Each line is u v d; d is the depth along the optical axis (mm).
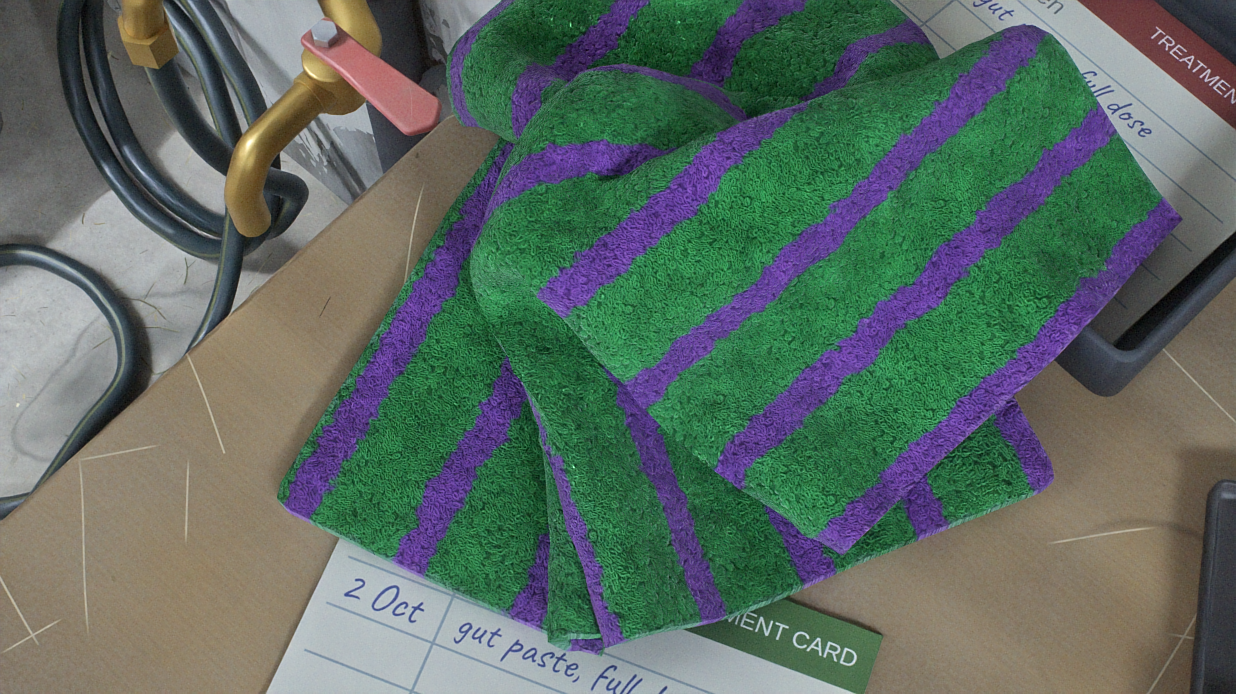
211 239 1519
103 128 1613
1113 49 558
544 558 491
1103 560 495
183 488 507
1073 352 506
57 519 504
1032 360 493
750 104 520
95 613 492
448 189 547
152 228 1553
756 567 489
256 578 496
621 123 488
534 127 487
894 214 492
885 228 492
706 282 477
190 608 492
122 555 499
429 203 545
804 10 539
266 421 515
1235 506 498
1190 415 513
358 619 489
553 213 476
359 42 976
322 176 1551
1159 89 551
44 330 1529
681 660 483
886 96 487
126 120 1585
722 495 497
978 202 498
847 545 483
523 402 513
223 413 517
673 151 483
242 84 1384
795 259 483
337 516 497
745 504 498
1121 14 563
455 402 513
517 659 484
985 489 499
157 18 1019
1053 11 564
